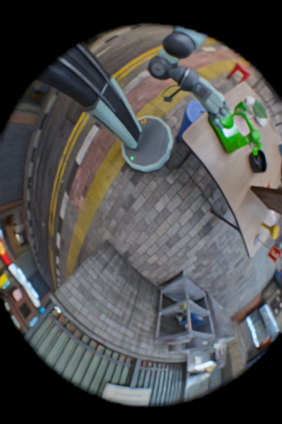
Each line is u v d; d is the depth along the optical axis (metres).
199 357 0.528
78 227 1.477
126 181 1.125
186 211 1.090
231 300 1.363
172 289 1.246
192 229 1.129
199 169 0.945
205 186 0.981
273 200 0.160
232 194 0.303
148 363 0.428
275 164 0.176
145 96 0.787
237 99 0.154
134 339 0.595
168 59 0.052
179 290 1.233
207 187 0.976
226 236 1.065
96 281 0.841
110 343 0.425
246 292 1.246
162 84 0.689
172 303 1.390
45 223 1.840
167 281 1.409
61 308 0.363
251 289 1.203
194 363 0.421
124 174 1.107
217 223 1.049
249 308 1.420
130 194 1.156
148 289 1.300
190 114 0.463
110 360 0.303
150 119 0.688
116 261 1.251
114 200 1.212
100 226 1.361
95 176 1.178
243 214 0.308
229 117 0.175
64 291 0.496
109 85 0.195
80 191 1.281
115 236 1.347
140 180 1.095
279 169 0.167
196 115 0.458
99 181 1.185
